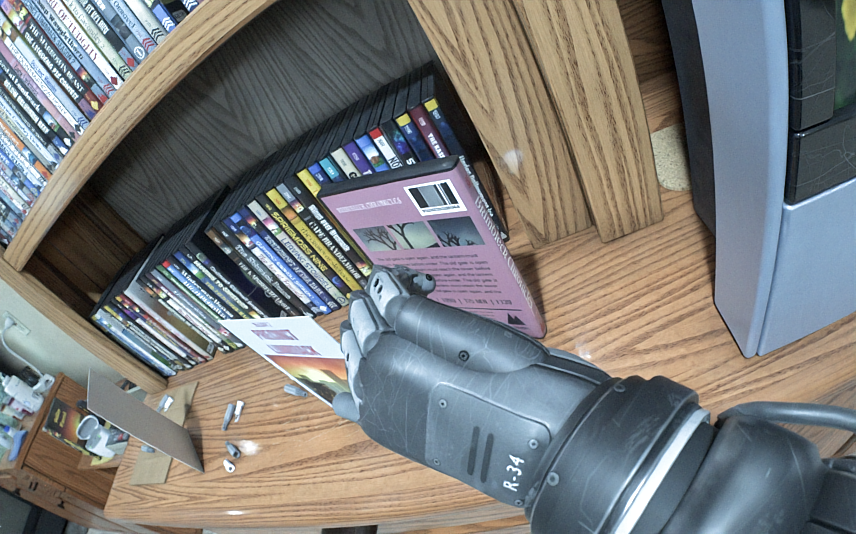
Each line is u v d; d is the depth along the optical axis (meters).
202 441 0.494
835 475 0.058
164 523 0.439
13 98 0.296
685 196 0.379
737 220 0.197
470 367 0.125
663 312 0.314
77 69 0.293
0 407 0.955
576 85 0.285
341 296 0.523
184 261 0.475
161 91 0.300
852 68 0.109
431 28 0.282
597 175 0.340
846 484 0.055
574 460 0.091
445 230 0.289
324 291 0.515
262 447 0.433
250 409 0.490
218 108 0.573
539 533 0.097
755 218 0.174
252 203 0.420
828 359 0.214
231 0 0.256
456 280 0.335
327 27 0.504
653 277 0.340
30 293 0.469
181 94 0.549
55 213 0.377
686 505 0.071
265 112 0.586
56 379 1.019
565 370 0.116
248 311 0.543
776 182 0.147
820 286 0.192
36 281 0.470
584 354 0.327
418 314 0.133
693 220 0.355
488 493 0.121
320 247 0.466
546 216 0.407
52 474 0.884
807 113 0.120
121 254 0.686
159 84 0.295
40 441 0.890
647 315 0.320
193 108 0.568
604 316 0.341
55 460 0.913
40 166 0.359
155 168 0.636
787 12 0.099
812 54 0.104
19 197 0.383
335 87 0.566
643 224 0.377
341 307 0.538
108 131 0.318
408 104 0.366
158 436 0.432
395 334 0.139
